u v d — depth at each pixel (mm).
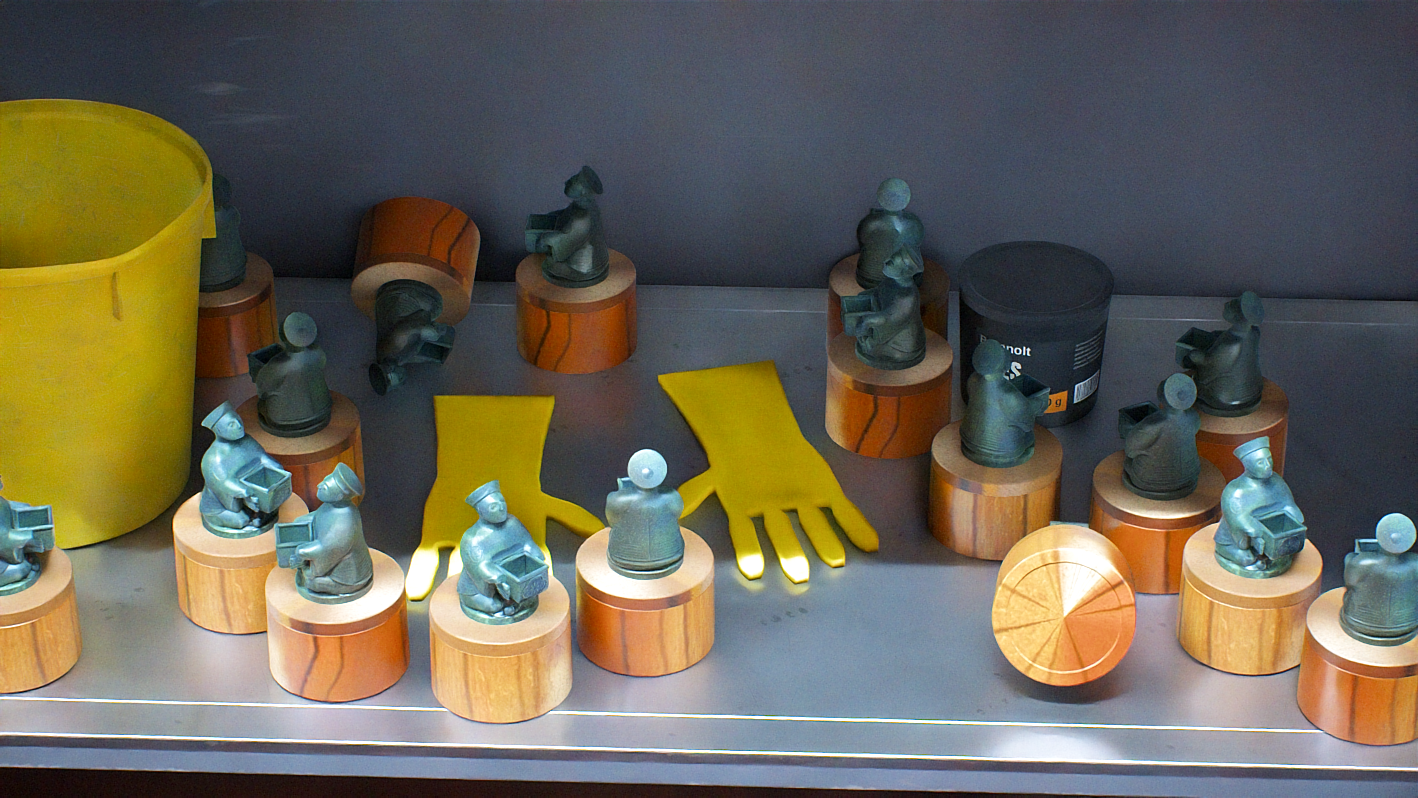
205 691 2413
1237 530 2400
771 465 2663
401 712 2392
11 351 2445
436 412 2725
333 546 2360
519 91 2860
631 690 2415
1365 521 2605
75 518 2550
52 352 2451
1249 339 2583
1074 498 2631
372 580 2401
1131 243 2914
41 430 2492
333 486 2357
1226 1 2792
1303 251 2912
